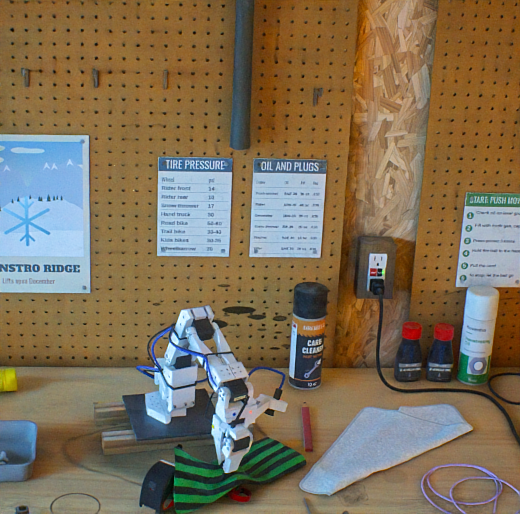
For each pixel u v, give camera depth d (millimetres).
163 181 2156
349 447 2033
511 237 2256
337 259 2247
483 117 2161
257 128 2134
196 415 2050
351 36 2082
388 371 2323
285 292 2265
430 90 2136
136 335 2301
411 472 1967
